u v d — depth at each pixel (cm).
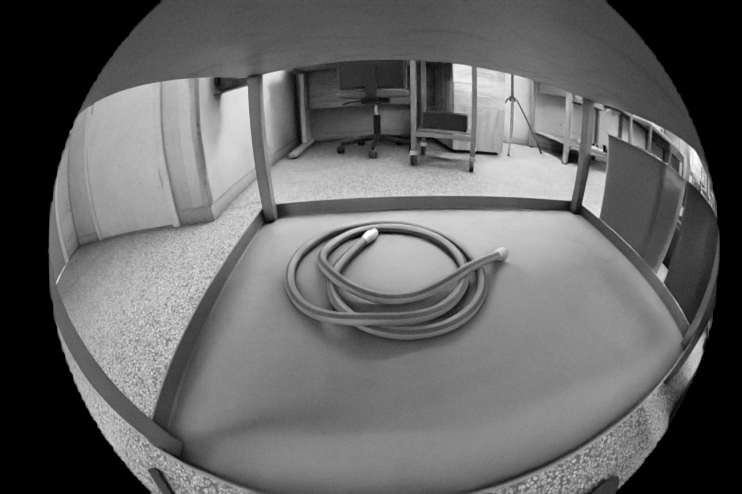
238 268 42.3
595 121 226.1
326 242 48.9
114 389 8.7
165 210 94.4
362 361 27.8
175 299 57.7
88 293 52.1
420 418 21.7
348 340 30.3
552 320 30.7
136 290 59.0
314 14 13.8
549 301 33.8
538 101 222.1
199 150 82.8
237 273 41.1
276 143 178.3
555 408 19.8
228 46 16.1
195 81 66.7
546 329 29.5
